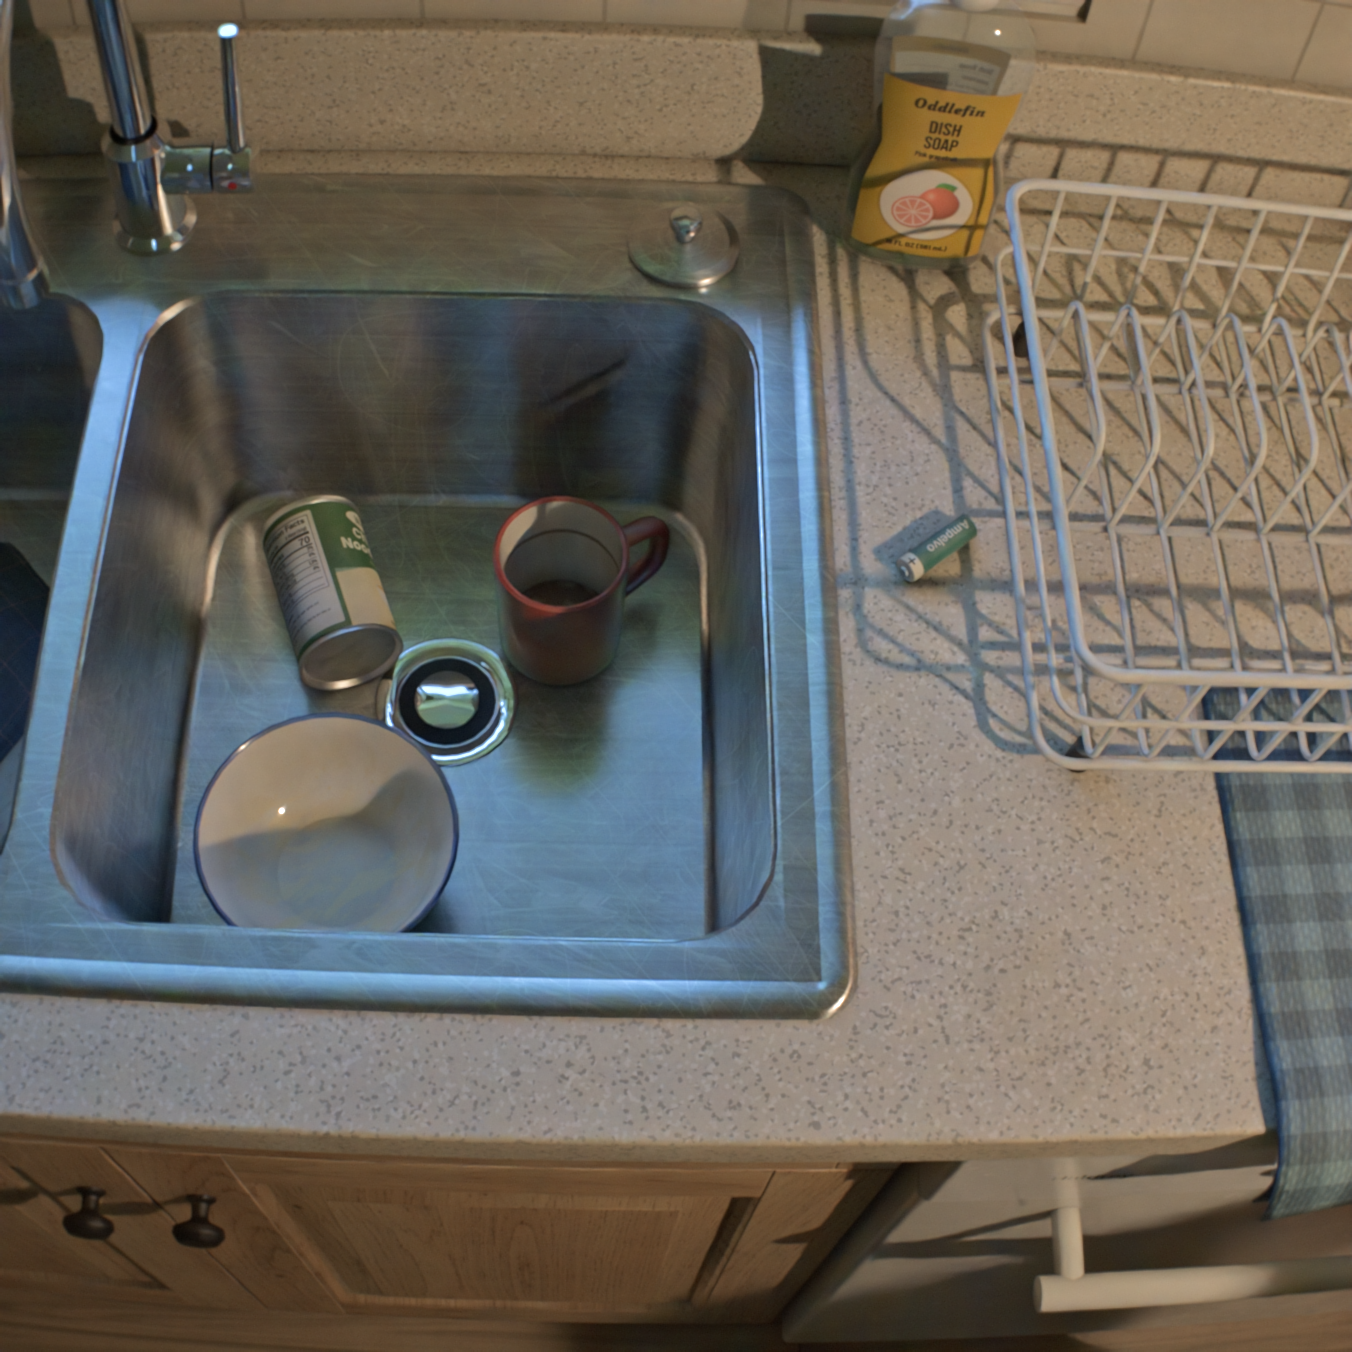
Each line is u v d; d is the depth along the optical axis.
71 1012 0.787
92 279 0.997
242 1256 1.232
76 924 0.806
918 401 0.991
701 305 1.013
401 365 1.055
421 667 1.103
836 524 0.946
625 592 1.066
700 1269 1.291
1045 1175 0.882
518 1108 0.782
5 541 1.129
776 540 0.936
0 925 0.802
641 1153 0.795
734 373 1.031
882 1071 0.801
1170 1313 1.426
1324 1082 0.799
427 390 1.075
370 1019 0.798
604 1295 1.363
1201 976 0.833
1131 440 0.988
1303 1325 1.627
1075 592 0.786
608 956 0.818
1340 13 0.962
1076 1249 0.966
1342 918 0.848
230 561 1.133
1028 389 1.001
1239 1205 1.004
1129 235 1.069
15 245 0.736
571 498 1.055
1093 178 1.082
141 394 0.975
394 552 1.144
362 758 1.029
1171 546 0.954
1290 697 0.909
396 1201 1.047
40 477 1.136
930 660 0.909
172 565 1.046
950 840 0.860
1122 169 1.073
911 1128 0.789
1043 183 0.912
